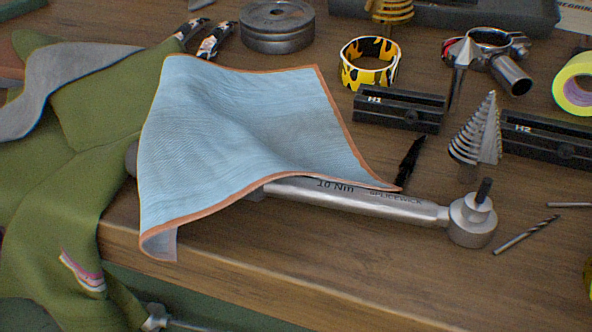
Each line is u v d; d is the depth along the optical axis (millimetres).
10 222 322
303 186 292
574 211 298
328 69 441
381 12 450
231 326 970
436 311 247
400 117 360
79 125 343
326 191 289
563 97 374
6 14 540
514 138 332
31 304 1021
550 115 377
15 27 529
